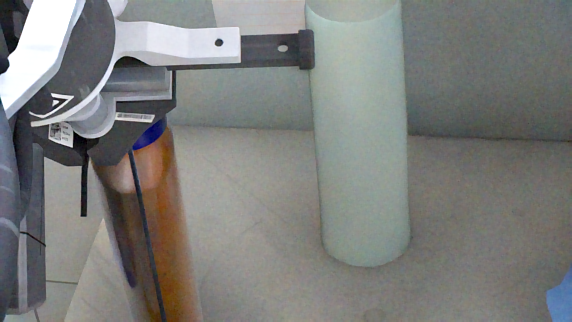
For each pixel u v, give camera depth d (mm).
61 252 959
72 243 949
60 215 932
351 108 617
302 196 740
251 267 701
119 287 708
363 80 605
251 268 700
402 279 673
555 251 669
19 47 245
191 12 753
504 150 739
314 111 640
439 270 673
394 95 617
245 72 771
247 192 752
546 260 665
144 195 570
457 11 699
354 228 668
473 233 690
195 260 714
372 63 599
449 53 719
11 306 292
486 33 703
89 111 390
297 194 742
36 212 305
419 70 732
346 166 642
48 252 964
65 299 995
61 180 908
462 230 694
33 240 301
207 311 681
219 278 699
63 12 249
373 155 634
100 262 727
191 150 793
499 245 680
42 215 311
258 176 761
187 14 755
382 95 612
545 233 680
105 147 461
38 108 256
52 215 935
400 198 661
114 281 712
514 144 742
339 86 611
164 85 399
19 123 292
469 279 664
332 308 666
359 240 673
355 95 611
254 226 727
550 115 726
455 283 664
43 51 244
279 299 678
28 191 282
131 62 399
